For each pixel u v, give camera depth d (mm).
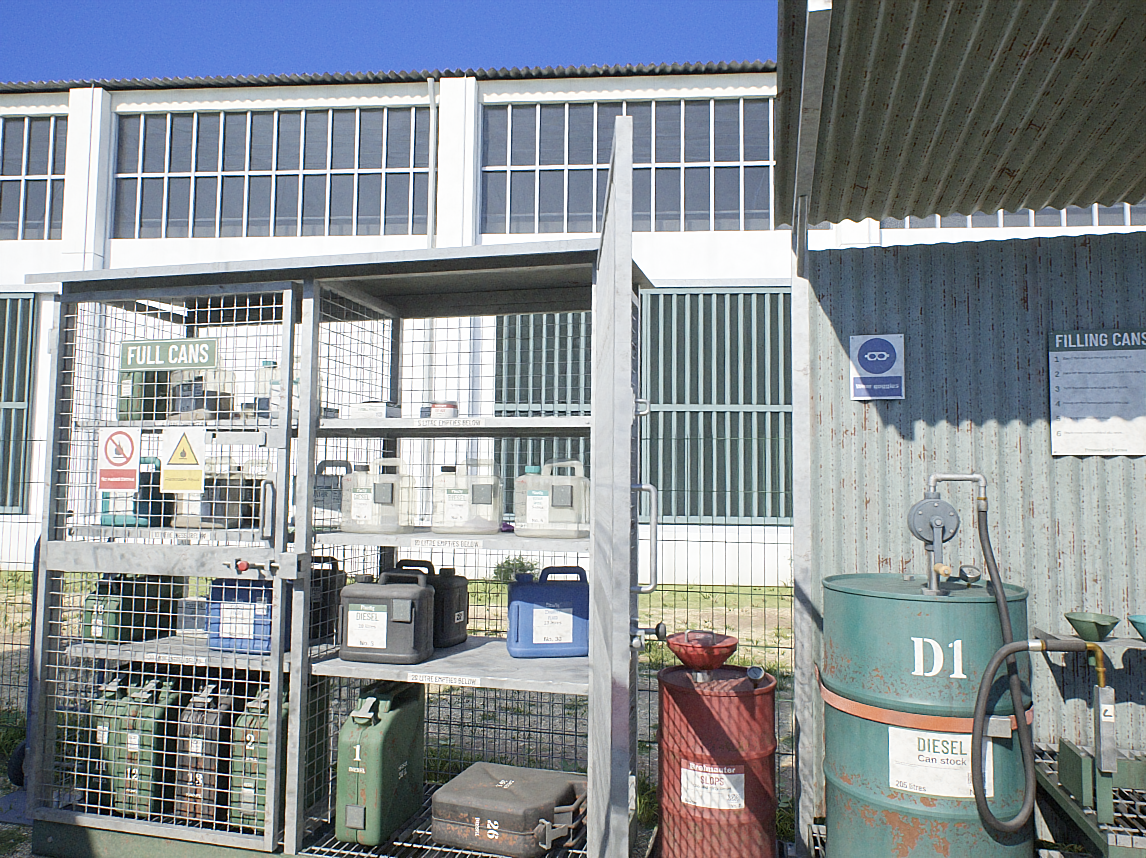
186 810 2742
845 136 2443
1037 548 2704
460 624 2944
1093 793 2249
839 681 2376
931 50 2016
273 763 2526
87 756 2887
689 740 2505
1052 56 2024
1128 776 2244
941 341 2810
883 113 2298
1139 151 2471
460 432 2857
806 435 2897
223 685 2862
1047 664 2663
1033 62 2074
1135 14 1878
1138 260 2678
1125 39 1955
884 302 2877
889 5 1882
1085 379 2687
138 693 2835
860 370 2861
